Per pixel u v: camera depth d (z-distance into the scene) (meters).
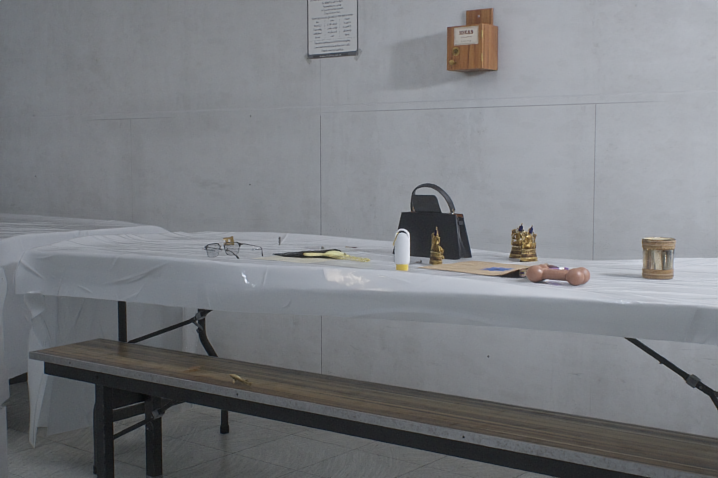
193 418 4.030
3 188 5.631
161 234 3.768
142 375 2.854
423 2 3.787
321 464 3.436
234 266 2.784
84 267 3.142
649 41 3.250
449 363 3.821
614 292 2.285
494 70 3.615
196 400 2.760
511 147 3.592
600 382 3.436
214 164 4.554
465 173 3.720
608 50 3.339
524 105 3.548
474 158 3.692
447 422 2.325
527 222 3.571
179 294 2.899
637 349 3.345
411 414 2.396
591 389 3.459
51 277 3.241
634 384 3.359
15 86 5.493
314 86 4.152
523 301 2.232
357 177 4.041
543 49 3.488
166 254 3.139
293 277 2.651
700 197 3.179
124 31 4.887
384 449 3.608
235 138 4.460
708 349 3.195
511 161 3.596
